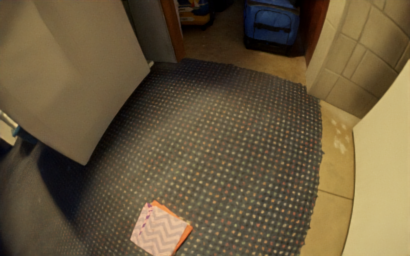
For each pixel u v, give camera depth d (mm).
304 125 589
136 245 443
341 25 288
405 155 147
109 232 469
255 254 392
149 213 493
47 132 375
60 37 291
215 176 542
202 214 484
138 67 756
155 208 501
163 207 505
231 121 642
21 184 625
